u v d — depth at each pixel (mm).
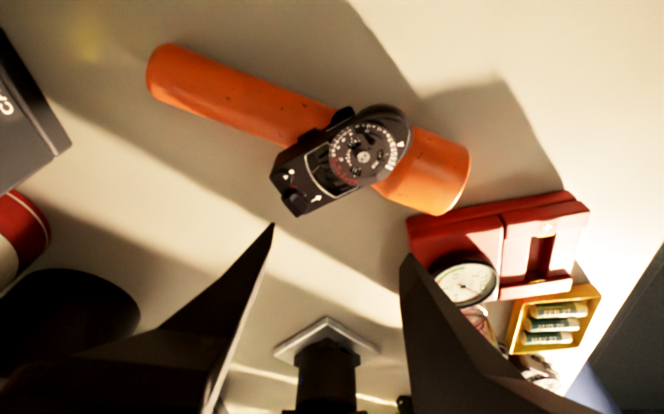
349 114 184
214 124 233
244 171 254
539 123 236
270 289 331
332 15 196
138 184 259
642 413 2425
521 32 202
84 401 52
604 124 237
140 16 195
